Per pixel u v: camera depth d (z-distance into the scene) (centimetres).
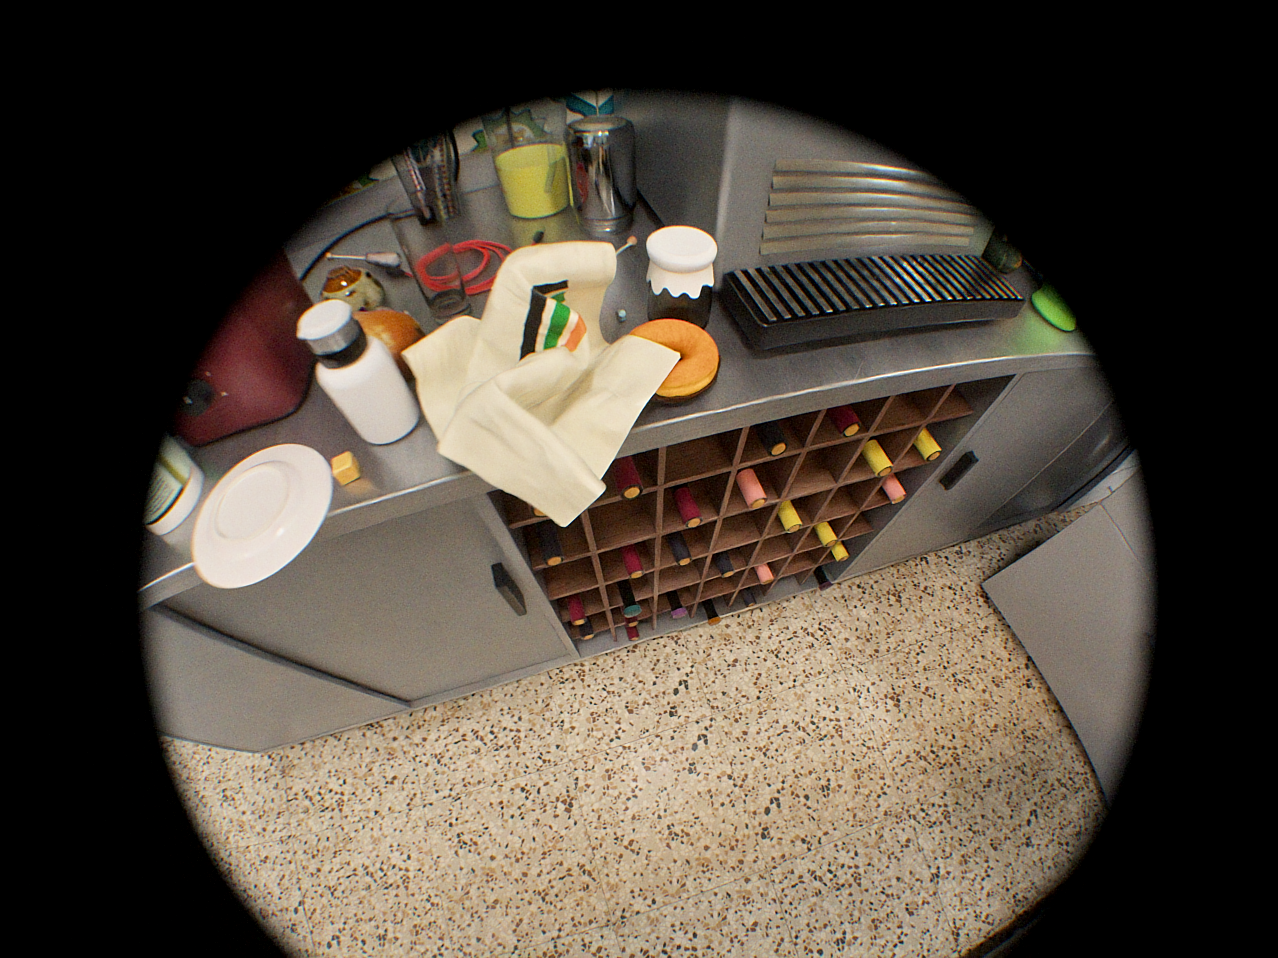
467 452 35.0
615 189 48.1
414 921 98.8
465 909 100.4
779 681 122.2
